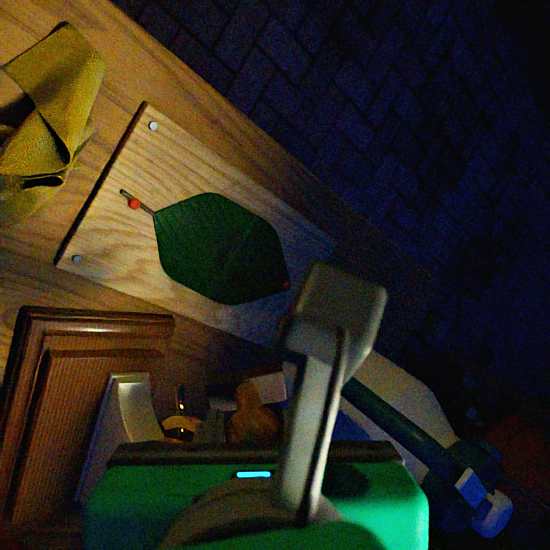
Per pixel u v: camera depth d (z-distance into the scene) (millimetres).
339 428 530
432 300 2593
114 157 394
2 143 327
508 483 1575
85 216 393
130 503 153
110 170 392
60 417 413
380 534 156
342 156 1814
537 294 3403
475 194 2447
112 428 418
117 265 426
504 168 2520
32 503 429
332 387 114
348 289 133
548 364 4116
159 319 469
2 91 335
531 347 3732
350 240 607
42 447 414
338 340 118
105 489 157
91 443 439
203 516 129
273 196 499
